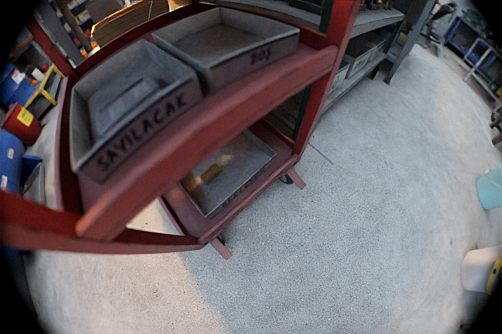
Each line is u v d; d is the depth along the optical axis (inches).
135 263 20.34
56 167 4.64
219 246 18.74
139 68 9.17
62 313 13.13
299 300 18.38
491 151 27.72
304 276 19.90
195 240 15.29
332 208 24.02
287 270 20.41
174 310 17.54
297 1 11.61
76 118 5.99
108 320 15.07
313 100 12.12
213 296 18.85
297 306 18.00
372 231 21.96
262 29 9.56
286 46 8.13
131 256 20.79
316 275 19.84
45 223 2.46
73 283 16.89
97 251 4.54
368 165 26.98
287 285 19.46
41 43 5.25
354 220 22.98
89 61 10.40
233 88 7.57
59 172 4.59
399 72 42.04
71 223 3.53
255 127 22.57
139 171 4.48
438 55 59.77
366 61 26.01
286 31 8.39
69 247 3.26
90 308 15.39
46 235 2.36
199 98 7.00
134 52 8.98
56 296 14.54
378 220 22.63
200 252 21.66
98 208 3.93
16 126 24.31
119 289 18.06
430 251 18.93
